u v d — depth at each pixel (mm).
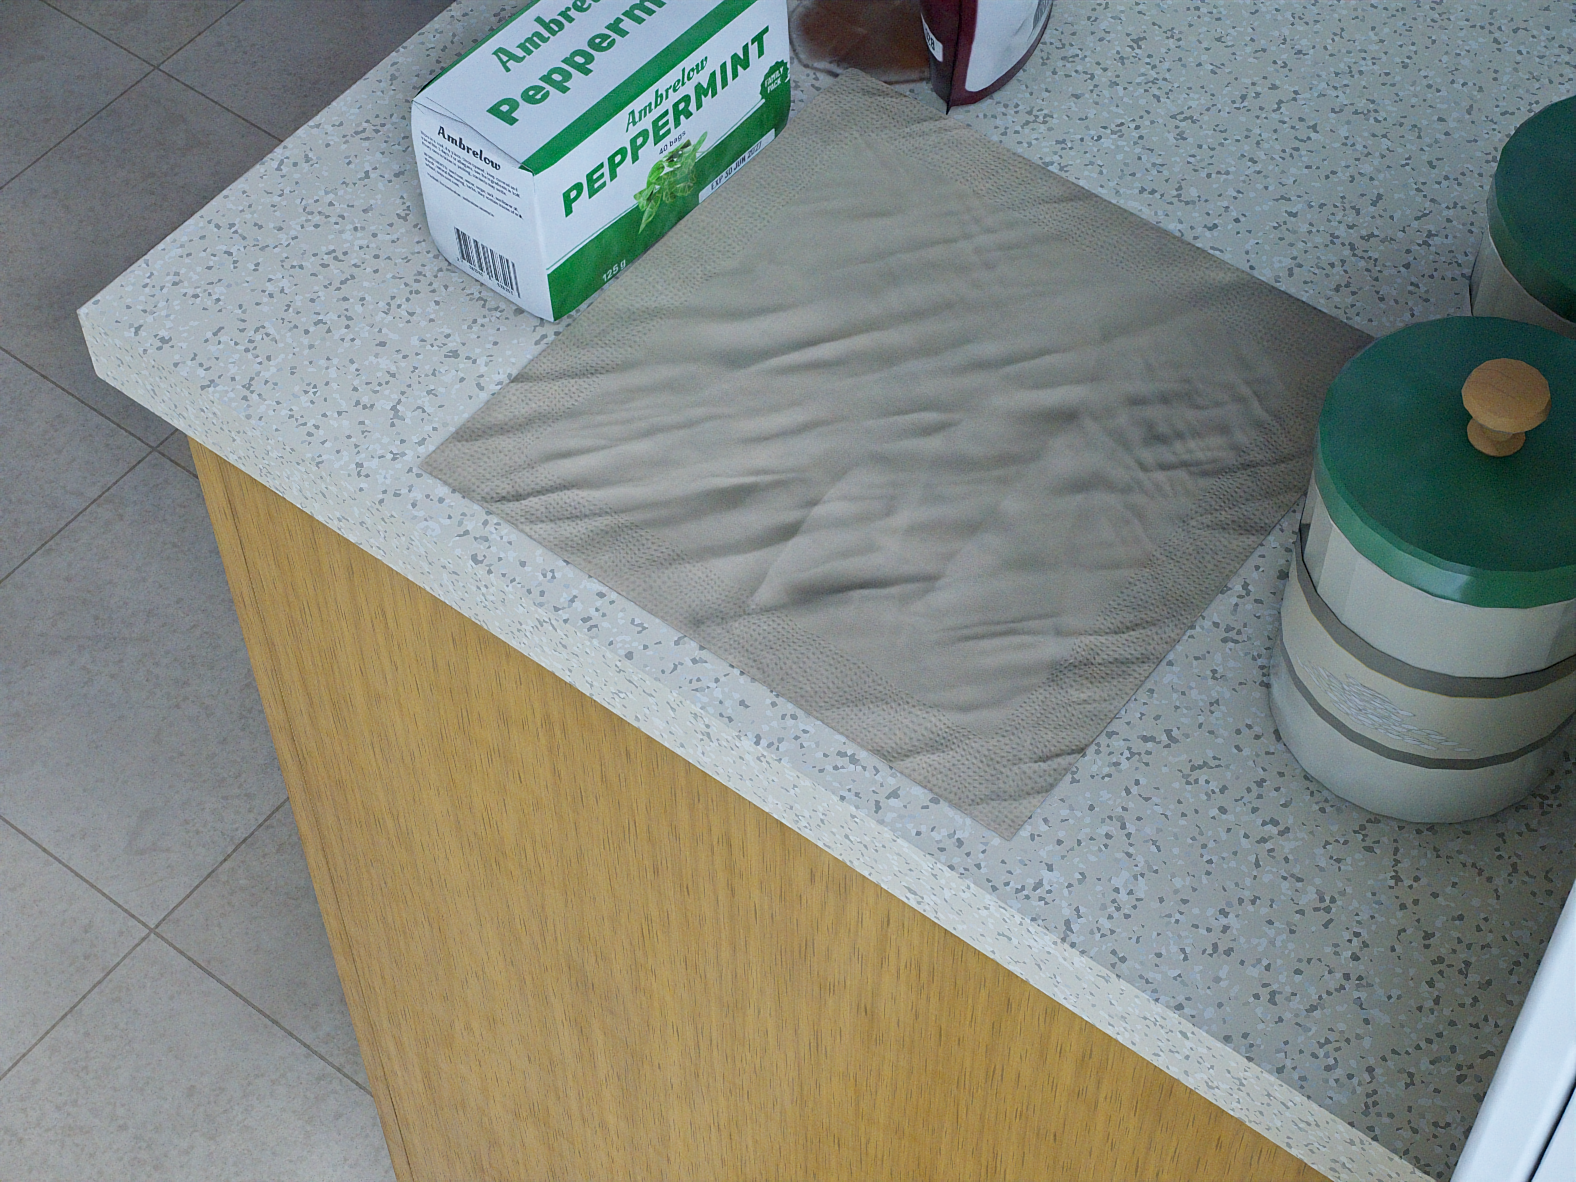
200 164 2383
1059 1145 1012
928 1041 1024
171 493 2173
